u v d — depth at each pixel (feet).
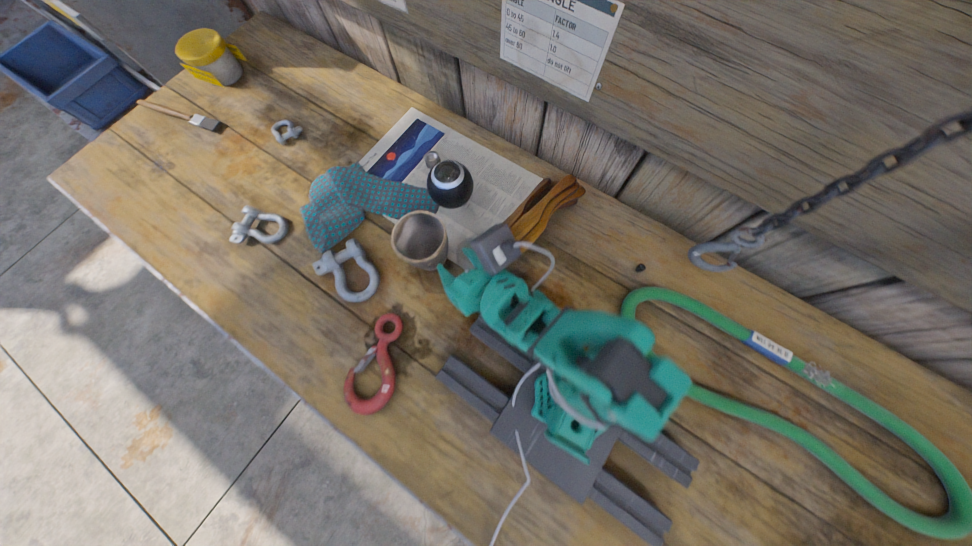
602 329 0.742
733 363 1.549
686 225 1.793
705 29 0.931
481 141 2.007
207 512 3.887
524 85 1.507
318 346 1.613
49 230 5.212
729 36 0.911
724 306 1.641
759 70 0.935
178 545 3.781
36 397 4.357
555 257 1.744
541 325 0.986
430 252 1.740
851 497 1.361
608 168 1.785
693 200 1.617
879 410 1.404
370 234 1.811
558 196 1.715
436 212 1.835
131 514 3.891
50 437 4.189
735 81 0.994
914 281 1.176
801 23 0.804
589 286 1.689
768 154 1.116
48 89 3.052
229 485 3.978
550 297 1.672
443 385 1.542
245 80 2.217
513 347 1.486
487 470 1.422
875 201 1.037
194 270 1.760
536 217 1.684
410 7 1.518
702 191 1.539
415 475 1.421
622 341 0.661
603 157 1.738
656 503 1.369
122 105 2.943
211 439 4.152
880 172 0.825
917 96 0.787
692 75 1.052
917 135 0.846
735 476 1.396
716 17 0.893
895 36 0.730
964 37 0.674
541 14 1.175
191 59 1.984
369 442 1.468
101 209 1.899
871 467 1.395
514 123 1.937
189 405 4.293
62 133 5.878
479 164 1.948
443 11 1.426
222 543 3.781
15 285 4.905
